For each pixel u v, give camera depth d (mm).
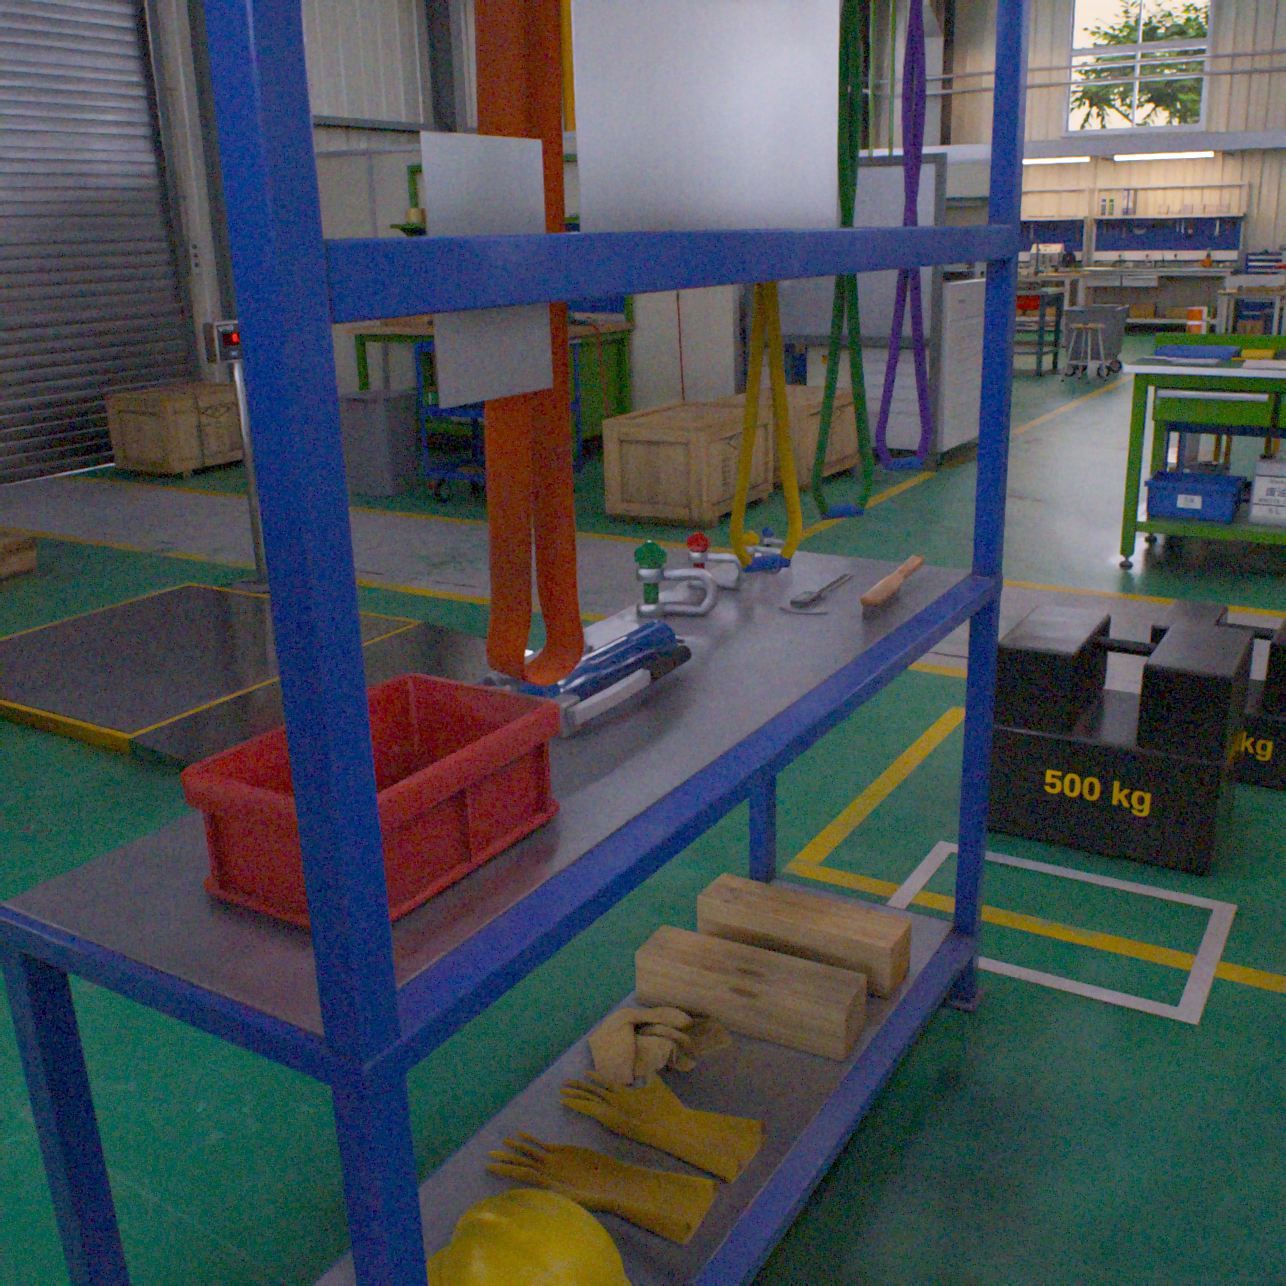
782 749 1427
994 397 1995
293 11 712
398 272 812
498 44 1037
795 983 1969
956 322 7409
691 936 2110
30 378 7937
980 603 2014
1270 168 15703
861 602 1857
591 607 4883
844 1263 1741
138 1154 1986
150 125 8459
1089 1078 2107
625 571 5393
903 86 1813
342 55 9890
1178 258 16408
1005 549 5590
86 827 3131
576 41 1003
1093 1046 2190
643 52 1085
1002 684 2869
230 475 7935
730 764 1381
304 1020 938
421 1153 1978
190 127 8801
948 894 2710
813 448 6968
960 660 4173
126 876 1161
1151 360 5156
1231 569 5176
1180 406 4975
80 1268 1217
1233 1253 1732
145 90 8379
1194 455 6168
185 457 7875
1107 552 5495
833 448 7178
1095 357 11682
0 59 7516
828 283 7525
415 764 1334
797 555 2250
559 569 1219
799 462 6857
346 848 843
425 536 6134
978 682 2138
